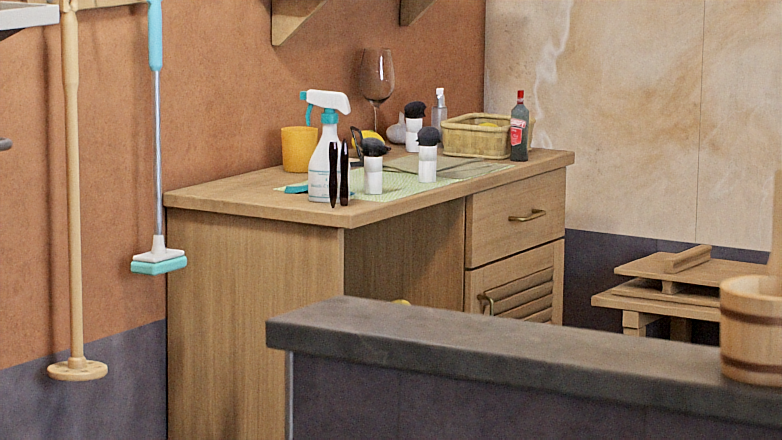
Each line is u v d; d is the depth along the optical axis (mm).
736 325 2301
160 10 4249
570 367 2375
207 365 4459
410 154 4964
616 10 5367
